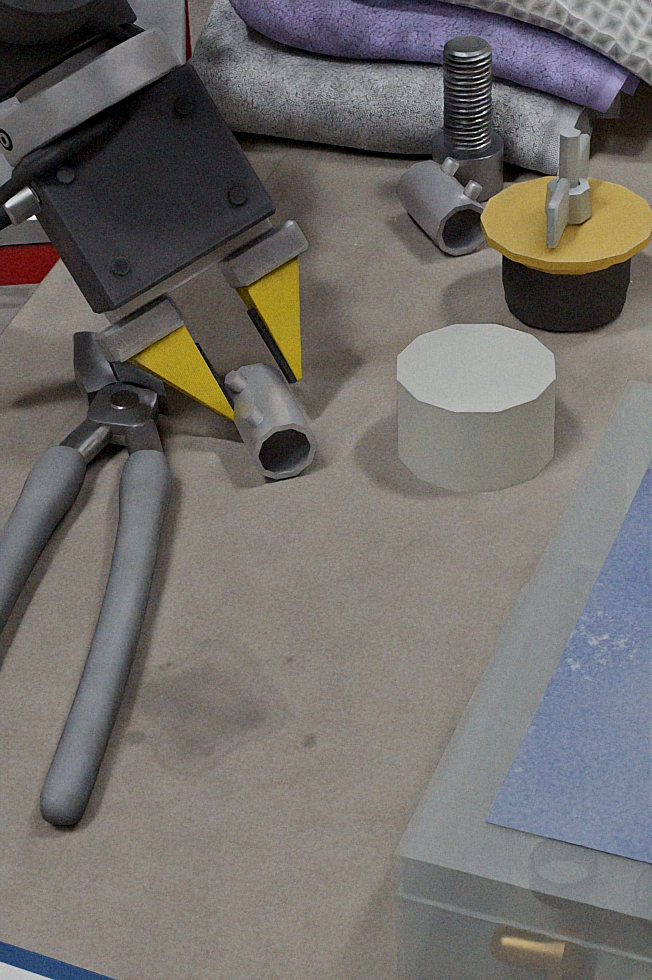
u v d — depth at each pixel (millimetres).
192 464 758
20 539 703
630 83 919
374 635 680
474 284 846
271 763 636
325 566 709
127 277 726
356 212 895
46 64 712
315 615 689
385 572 705
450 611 688
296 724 649
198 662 673
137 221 726
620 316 823
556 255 788
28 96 729
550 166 900
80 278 750
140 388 773
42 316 840
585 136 817
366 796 624
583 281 799
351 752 639
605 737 560
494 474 733
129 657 662
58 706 660
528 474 741
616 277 806
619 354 802
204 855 608
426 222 860
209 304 842
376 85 916
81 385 781
